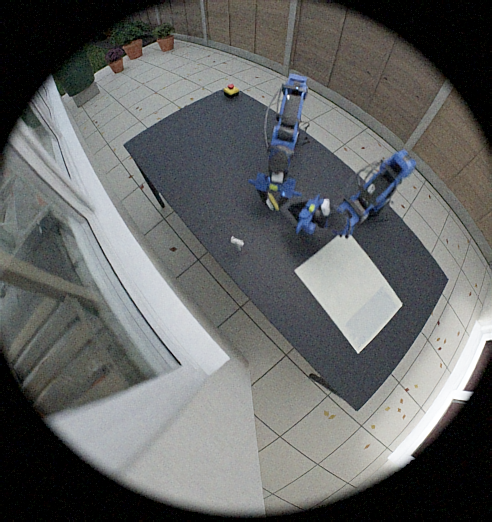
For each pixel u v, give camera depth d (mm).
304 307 850
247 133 1126
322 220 775
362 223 964
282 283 879
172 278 1418
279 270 895
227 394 446
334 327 824
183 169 1047
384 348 789
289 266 900
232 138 1113
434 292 858
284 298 861
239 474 175
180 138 1118
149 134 1139
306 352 795
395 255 917
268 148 728
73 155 812
